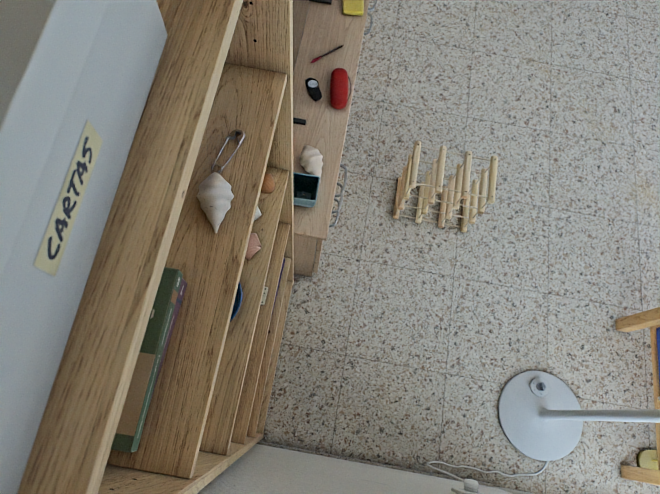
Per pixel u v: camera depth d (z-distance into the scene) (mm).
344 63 1701
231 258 615
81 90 250
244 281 915
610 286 2012
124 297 289
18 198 206
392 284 1964
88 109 260
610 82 2362
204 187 603
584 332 1941
